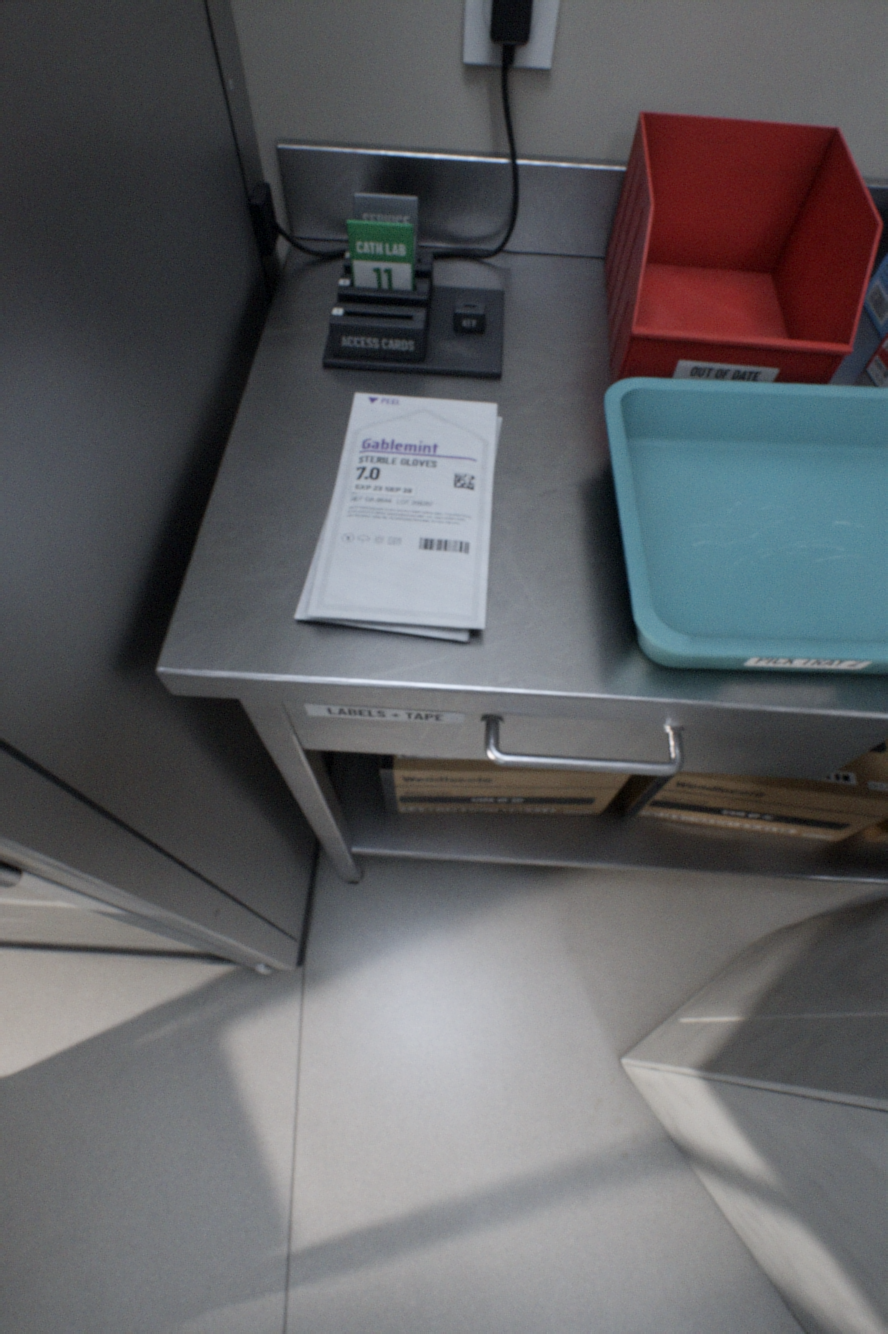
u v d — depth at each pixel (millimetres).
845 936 883
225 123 585
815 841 1160
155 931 686
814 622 499
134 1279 1011
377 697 482
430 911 1292
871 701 473
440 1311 1006
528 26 569
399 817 1154
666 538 535
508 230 708
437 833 1143
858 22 579
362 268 613
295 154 670
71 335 379
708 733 536
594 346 665
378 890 1308
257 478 558
